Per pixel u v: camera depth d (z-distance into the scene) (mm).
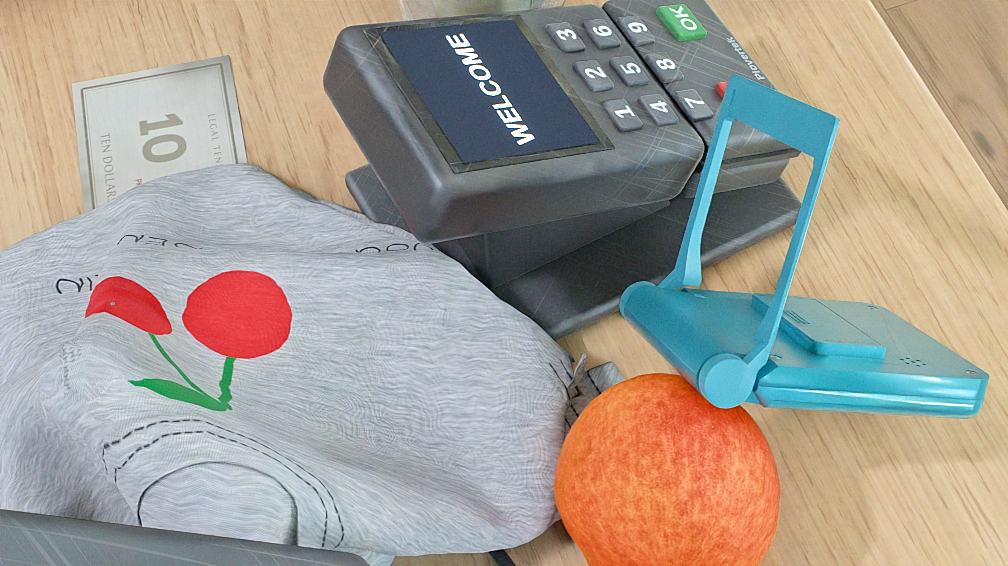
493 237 556
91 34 671
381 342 554
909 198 619
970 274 600
